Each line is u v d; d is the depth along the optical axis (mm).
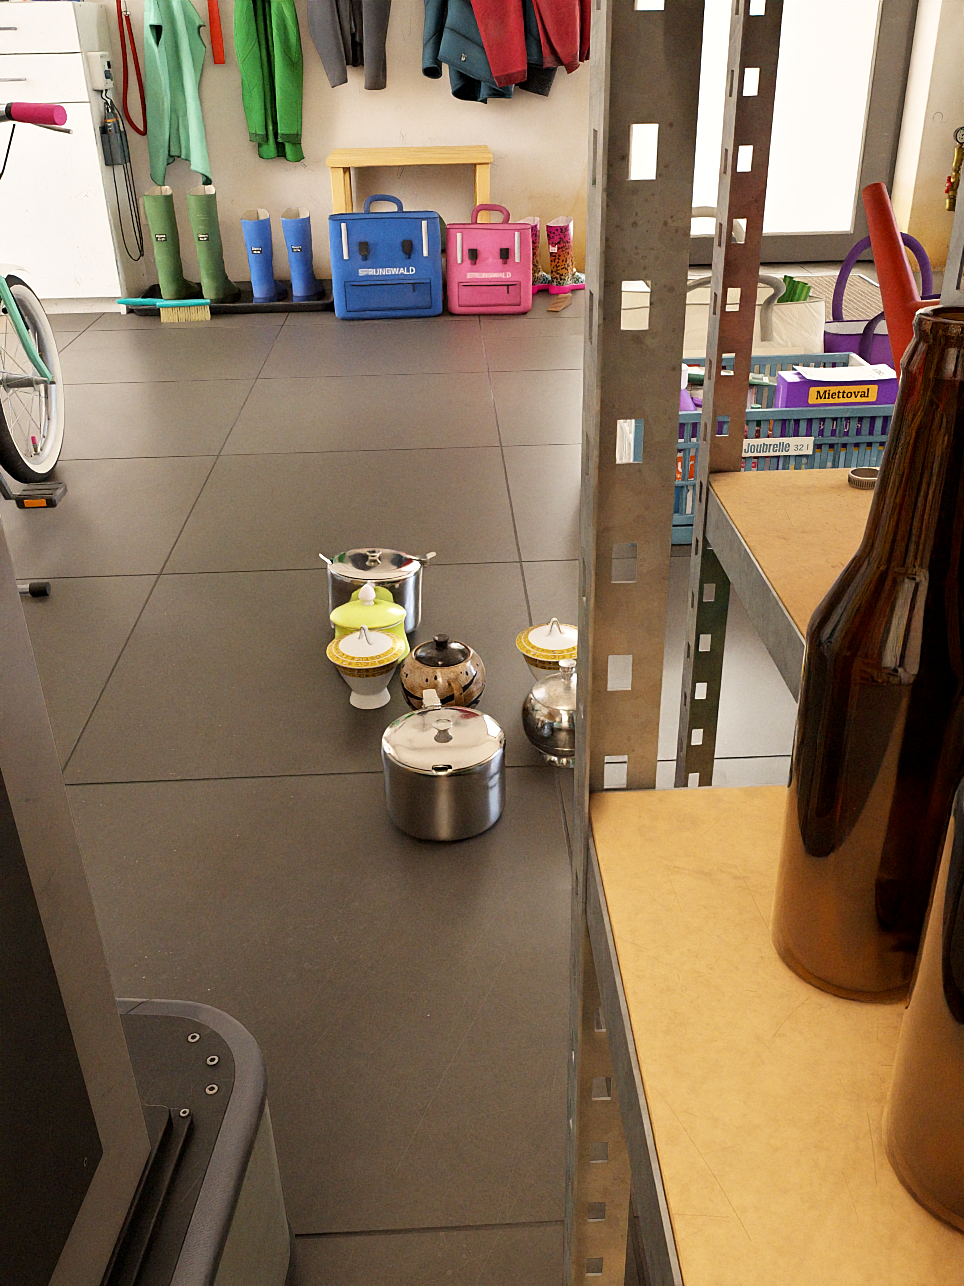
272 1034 1029
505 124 3780
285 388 2885
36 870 464
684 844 468
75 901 501
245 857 1250
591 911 471
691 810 488
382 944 1128
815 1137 344
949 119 3834
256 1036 1027
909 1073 364
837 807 488
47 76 3331
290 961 1109
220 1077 664
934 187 3936
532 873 1218
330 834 1283
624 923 427
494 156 3825
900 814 483
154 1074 667
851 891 441
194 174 3810
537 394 2799
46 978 469
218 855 1254
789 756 1405
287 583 1868
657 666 474
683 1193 328
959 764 542
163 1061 675
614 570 1890
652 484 436
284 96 3610
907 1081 361
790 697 1525
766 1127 347
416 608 1679
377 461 2386
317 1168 907
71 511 2167
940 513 480
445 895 1190
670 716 1489
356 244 3429
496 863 1234
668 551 450
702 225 4158
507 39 3459
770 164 4070
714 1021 384
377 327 3457
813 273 4073
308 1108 958
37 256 3567
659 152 380
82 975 510
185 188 3829
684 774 1044
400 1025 1036
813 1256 311
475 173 3783
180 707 1531
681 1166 336
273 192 3847
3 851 432
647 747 494
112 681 1595
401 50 3663
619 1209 642
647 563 452
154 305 3550
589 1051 581
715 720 1059
